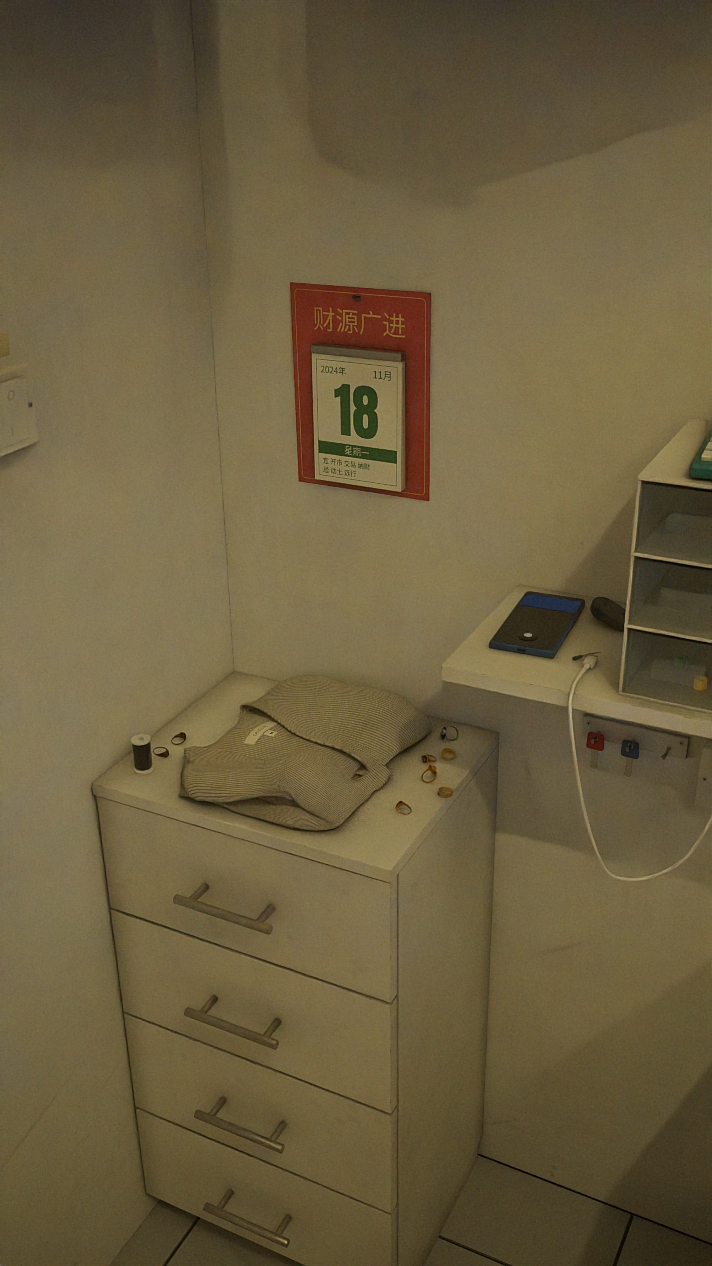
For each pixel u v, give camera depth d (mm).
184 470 1624
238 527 1728
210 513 1701
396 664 1697
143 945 1648
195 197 1533
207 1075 1697
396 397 1518
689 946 1661
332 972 1501
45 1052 1589
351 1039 1533
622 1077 1808
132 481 1527
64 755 1507
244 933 1546
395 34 1358
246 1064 1649
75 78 1304
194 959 1611
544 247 1376
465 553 1578
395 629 1675
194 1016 1589
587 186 1329
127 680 1597
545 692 1312
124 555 1541
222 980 1602
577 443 1450
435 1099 1711
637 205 1313
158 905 1601
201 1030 1664
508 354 1445
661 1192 1863
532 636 1397
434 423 1525
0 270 1259
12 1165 1570
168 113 1455
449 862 1570
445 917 1598
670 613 1275
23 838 1466
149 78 1412
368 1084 1552
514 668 1349
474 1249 1856
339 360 1534
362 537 1640
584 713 1592
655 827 1611
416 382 1509
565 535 1504
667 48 1240
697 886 1618
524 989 1827
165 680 1678
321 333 1541
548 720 1621
